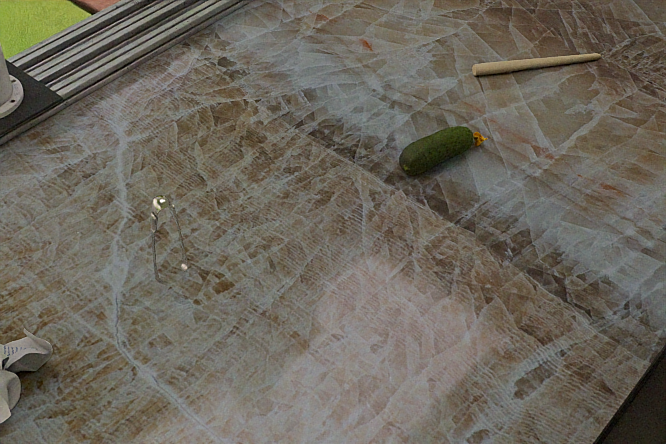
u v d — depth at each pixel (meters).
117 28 1.625
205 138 1.466
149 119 1.495
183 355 1.164
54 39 1.598
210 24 1.693
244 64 1.611
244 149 1.450
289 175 1.410
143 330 1.190
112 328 1.191
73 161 1.417
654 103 1.571
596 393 1.143
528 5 1.780
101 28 1.655
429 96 1.563
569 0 1.798
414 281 1.265
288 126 1.494
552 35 1.708
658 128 1.522
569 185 1.415
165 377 1.139
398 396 1.131
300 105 1.534
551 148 1.476
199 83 1.568
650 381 2.242
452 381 1.149
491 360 1.174
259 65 1.610
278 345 1.180
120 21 1.676
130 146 1.446
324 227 1.333
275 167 1.422
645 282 1.278
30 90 1.481
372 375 1.152
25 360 1.139
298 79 1.585
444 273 1.278
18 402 1.106
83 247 1.290
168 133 1.472
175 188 1.381
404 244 1.315
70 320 1.198
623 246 1.326
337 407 1.117
